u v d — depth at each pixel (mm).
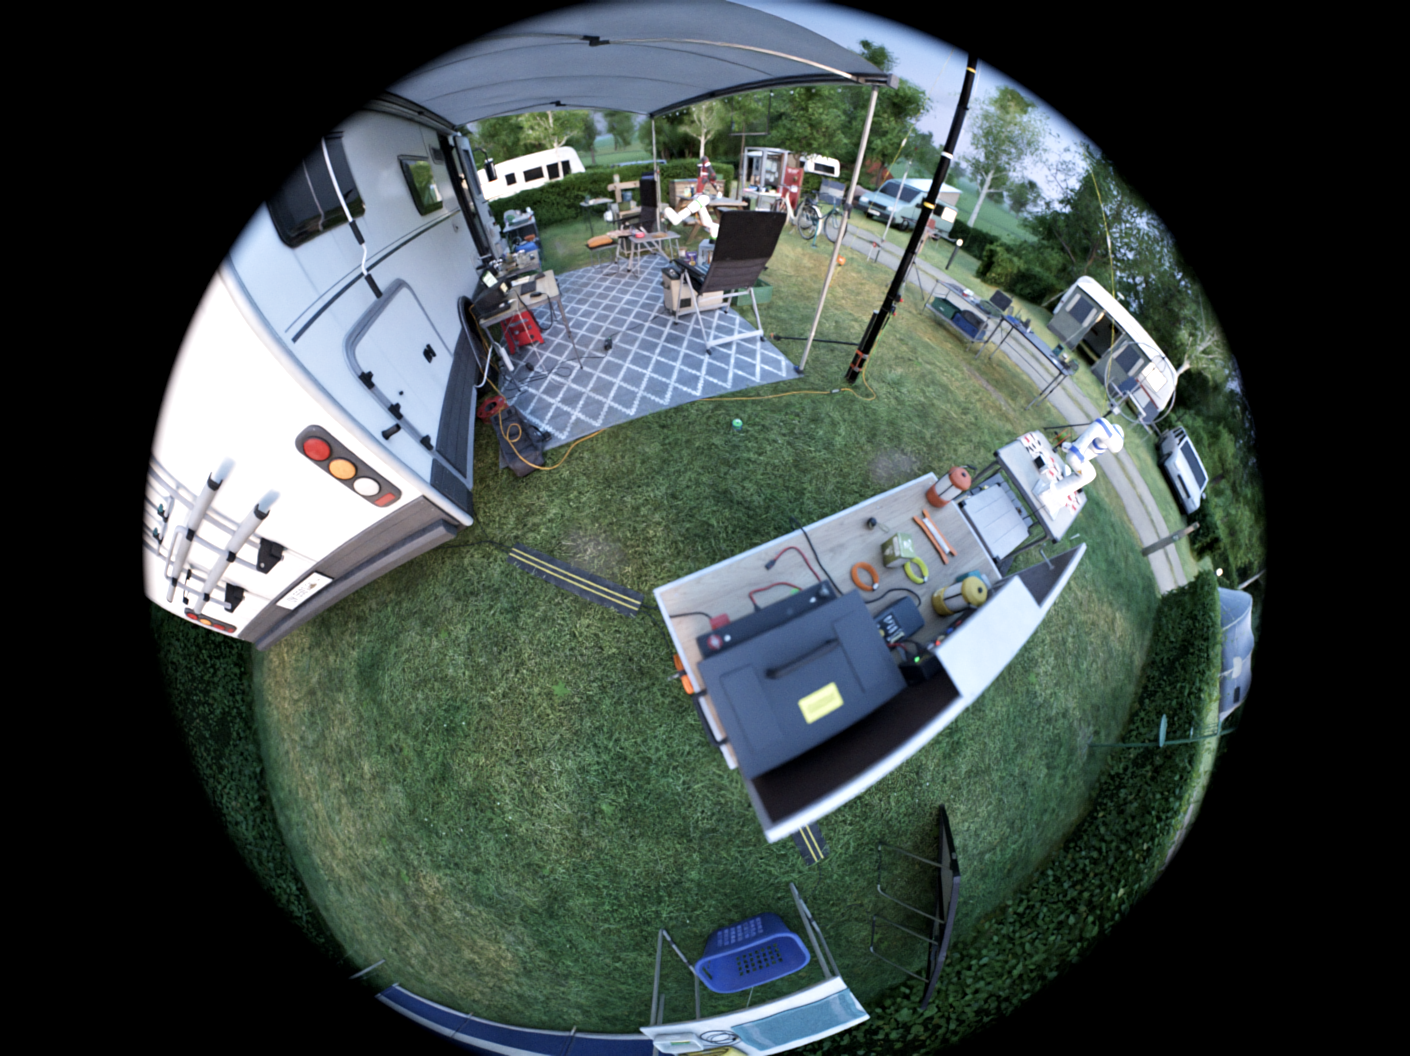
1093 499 1927
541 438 1888
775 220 1363
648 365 2208
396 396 765
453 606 1423
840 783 328
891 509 864
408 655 1289
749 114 3289
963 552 812
